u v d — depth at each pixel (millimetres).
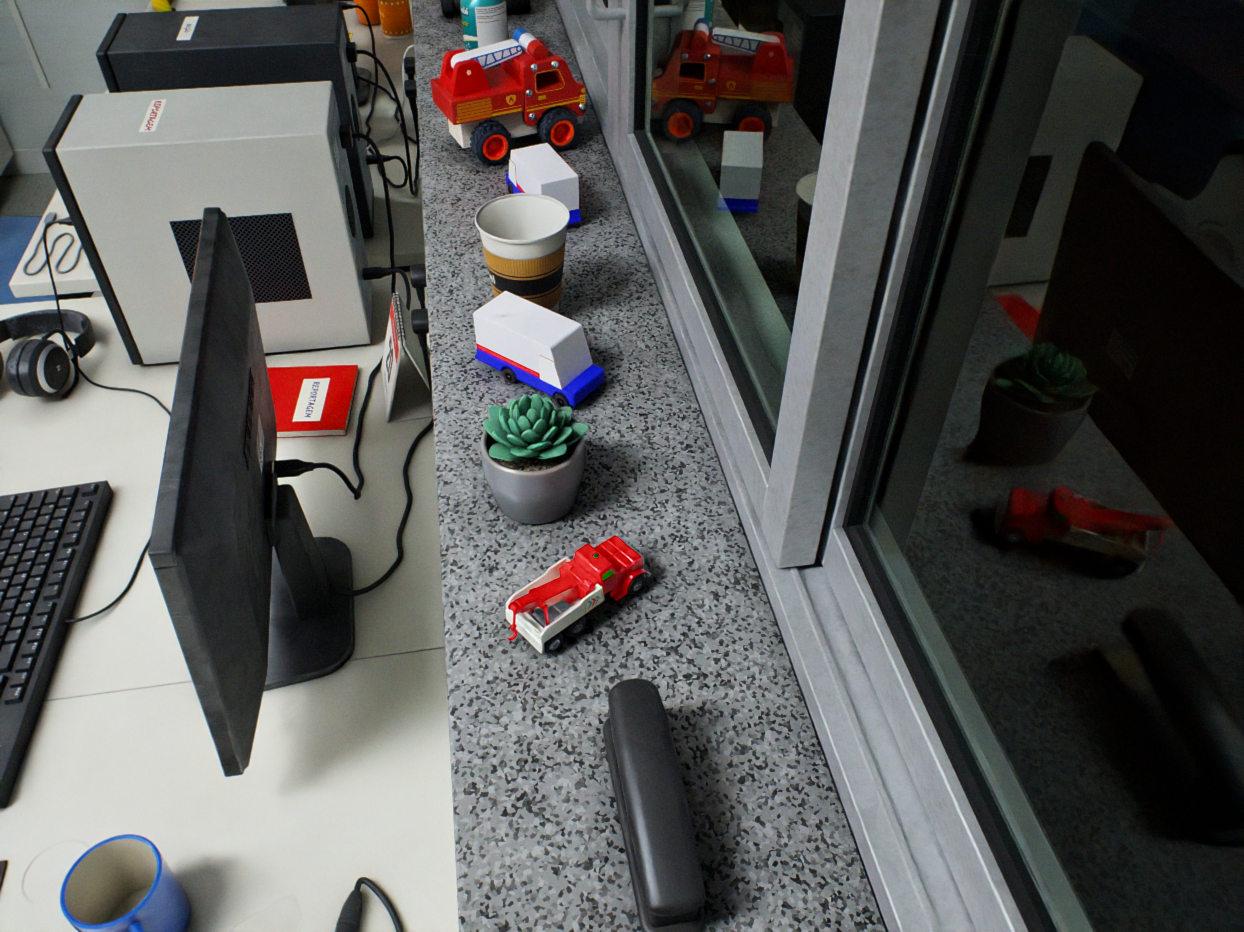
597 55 1452
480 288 1042
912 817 592
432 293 1035
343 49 1593
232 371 916
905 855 570
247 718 890
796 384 630
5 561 1172
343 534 1237
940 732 577
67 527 1214
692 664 697
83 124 1288
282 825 959
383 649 1110
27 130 3408
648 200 1063
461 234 1122
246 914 898
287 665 1078
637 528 792
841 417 627
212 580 770
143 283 1381
